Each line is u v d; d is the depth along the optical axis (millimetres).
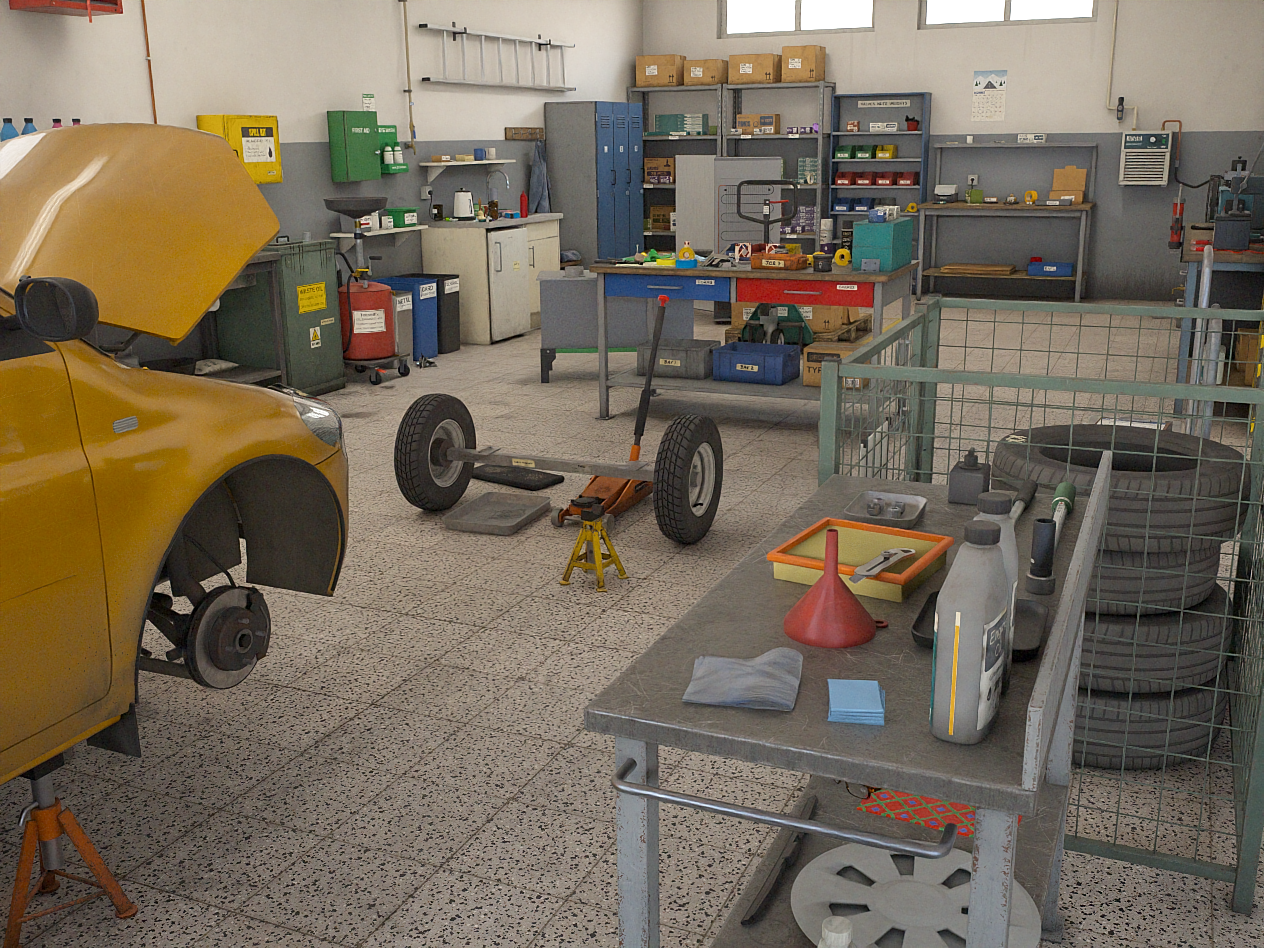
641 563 4482
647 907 1474
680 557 4540
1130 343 9023
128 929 2422
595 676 3543
